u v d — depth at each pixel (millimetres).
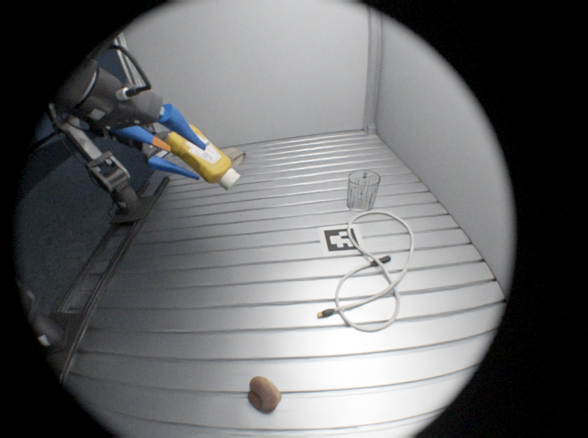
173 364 378
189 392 351
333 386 318
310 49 777
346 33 726
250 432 298
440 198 561
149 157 418
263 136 1034
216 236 615
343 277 447
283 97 910
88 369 383
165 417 315
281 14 693
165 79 856
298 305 427
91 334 442
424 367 309
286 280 479
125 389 352
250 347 383
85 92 175
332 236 541
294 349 369
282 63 817
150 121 231
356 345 356
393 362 325
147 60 799
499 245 368
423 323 358
